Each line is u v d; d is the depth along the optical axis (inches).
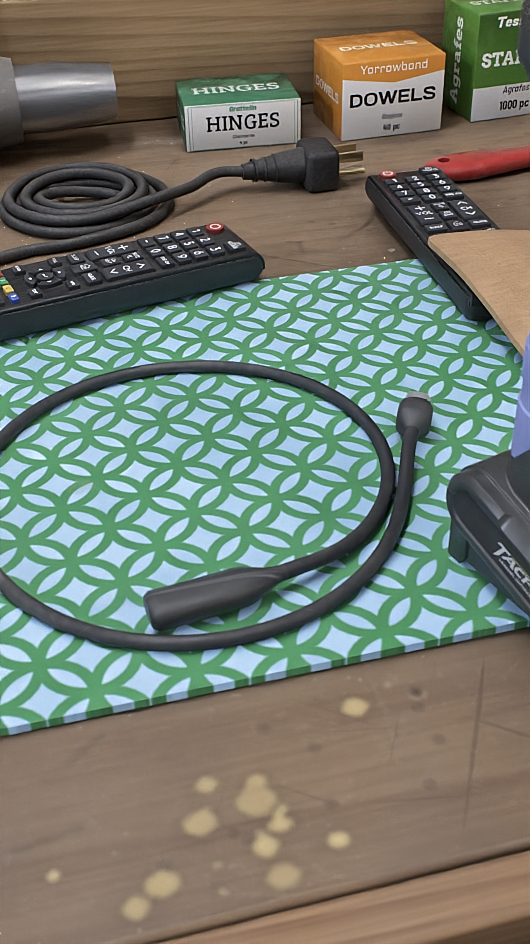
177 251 21.35
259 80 29.01
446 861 11.60
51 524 15.94
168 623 13.87
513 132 28.92
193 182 25.01
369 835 11.85
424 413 17.16
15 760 12.74
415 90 28.32
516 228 24.14
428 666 13.80
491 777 12.43
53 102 26.78
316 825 11.96
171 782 12.45
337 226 24.40
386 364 19.34
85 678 13.53
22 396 18.72
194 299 21.42
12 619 14.38
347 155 25.78
